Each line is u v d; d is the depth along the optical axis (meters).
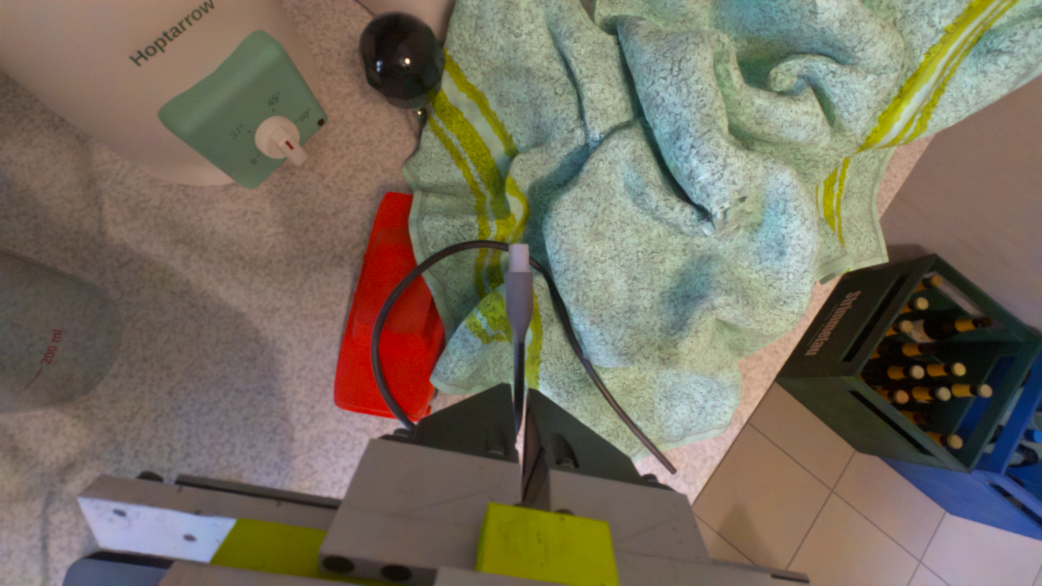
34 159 0.269
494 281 0.271
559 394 0.236
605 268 0.221
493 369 0.256
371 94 0.295
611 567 0.084
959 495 1.053
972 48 0.216
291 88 0.233
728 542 1.113
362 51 0.213
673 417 0.262
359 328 0.226
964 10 0.193
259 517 0.095
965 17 0.194
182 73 0.197
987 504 1.001
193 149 0.232
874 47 0.188
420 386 0.233
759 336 0.215
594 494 0.112
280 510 0.097
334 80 0.295
